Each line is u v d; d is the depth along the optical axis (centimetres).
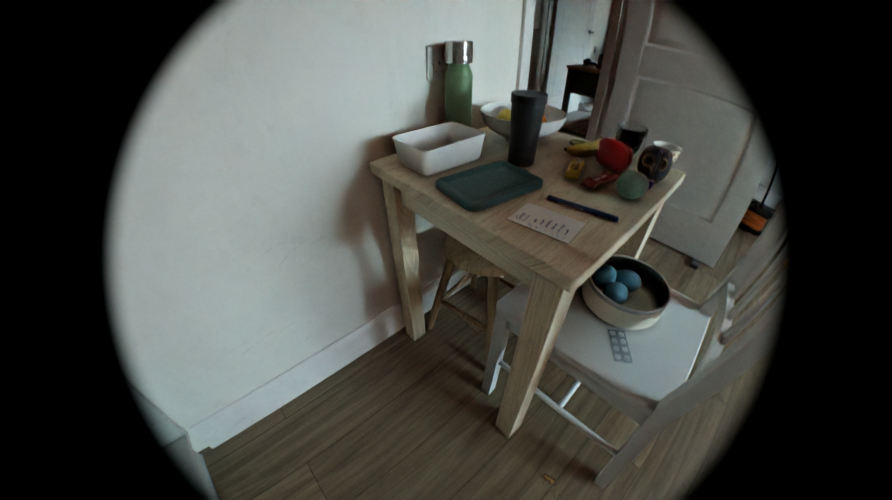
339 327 103.7
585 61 183.0
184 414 75.9
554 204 59.6
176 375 69.8
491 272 88.0
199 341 70.9
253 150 60.4
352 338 108.5
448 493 80.3
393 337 123.0
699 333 67.4
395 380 108.5
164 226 54.7
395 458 88.0
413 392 104.9
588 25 333.2
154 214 52.4
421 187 66.0
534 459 86.9
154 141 46.8
